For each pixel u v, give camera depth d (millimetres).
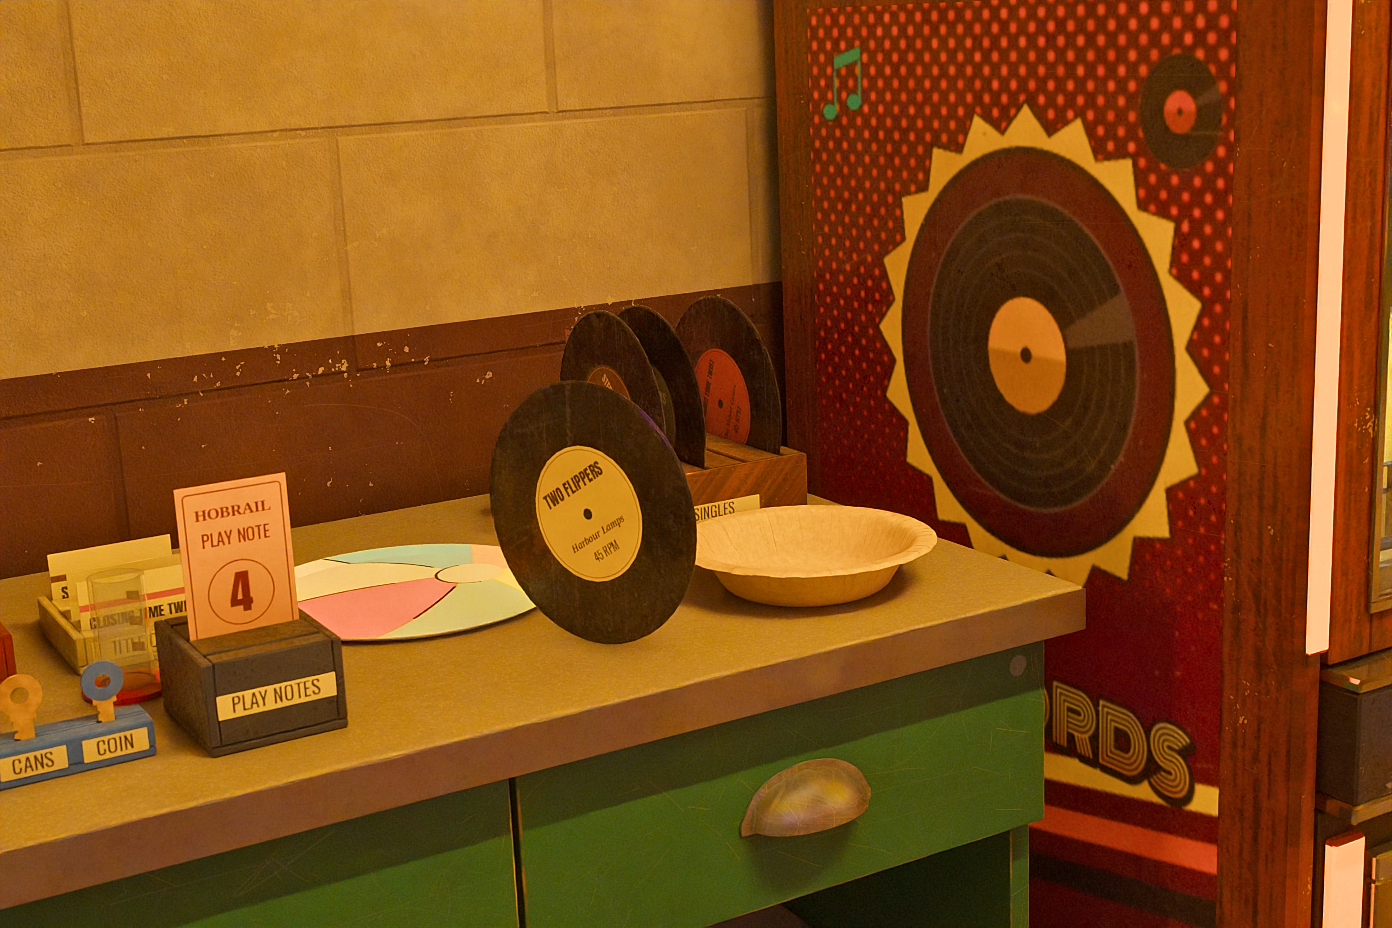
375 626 1289
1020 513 1501
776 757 1234
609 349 1452
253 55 1498
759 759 1227
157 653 1142
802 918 1664
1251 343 1264
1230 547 1310
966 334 1525
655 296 1725
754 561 1388
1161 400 1345
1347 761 1281
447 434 1643
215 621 1105
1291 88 1201
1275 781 1307
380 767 1059
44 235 1440
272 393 1555
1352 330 1235
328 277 1562
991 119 1458
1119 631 1421
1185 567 1350
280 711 1081
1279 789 1305
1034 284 1444
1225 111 1251
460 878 1128
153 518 1523
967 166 1491
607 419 1191
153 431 1510
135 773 1050
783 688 1194
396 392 1611
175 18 1462
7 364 1443
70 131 1437
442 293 1617
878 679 1232
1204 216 1282
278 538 1116
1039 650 1337
